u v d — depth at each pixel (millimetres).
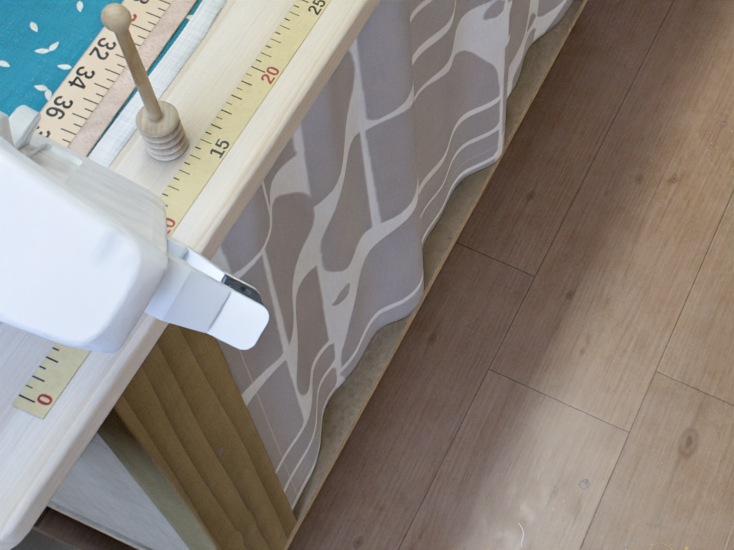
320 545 1439
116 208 427
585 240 1645
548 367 1558
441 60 1213
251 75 651
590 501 1481
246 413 1033
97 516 1290
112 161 623
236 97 645
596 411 1534
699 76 1781
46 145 520
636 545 1460
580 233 1650
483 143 1509
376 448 1496
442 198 1490
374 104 1060
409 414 1519
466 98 1400
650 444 1518
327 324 1250
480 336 1572
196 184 619
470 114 1435
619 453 1511
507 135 1594
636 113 1745
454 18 1202
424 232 1487
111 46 649
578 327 1586
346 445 1496
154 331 593
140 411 824
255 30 666
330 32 668
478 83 1388
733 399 1552
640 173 1699
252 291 493
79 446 567
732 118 1750
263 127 637
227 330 461
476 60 1347
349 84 1009
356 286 1276
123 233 374
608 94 1757
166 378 843
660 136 1729
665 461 1509
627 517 1474
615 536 1463
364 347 1427
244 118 639
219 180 621
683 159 1713
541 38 1670
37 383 567
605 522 1470
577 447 1511
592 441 1516
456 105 1385
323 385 1351
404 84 1070
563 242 1642
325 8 675
